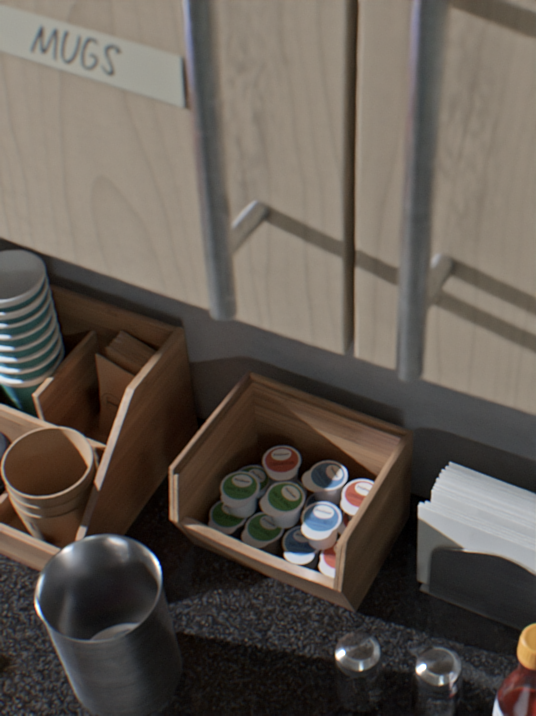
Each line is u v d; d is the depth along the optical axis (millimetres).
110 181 456
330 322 462
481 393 458
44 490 972
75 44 415
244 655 889
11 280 991
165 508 1005
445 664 820
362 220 422
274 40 385
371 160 404
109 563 835
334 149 406
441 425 993
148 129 431
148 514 996
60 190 471
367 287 443
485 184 393
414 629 935
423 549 935
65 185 468
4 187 483
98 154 449
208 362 1052
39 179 471
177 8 390
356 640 828
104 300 1050
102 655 751
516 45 356
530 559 882
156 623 782
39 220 488
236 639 901
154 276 483
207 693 854
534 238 401
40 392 961
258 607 931
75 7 406
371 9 365
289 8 375
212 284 412
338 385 1007
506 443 979
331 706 862
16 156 468
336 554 863
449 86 374
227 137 420
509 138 379
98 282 1037
